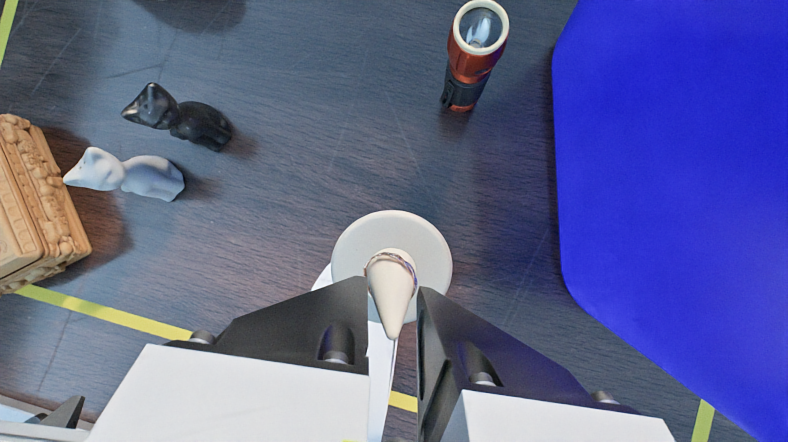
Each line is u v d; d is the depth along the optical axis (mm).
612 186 275
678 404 411
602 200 293
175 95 459
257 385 78
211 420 71
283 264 445
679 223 198
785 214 136
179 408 72
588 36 307
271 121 450
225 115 454
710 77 171
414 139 438
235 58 455
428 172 436
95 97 466
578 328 420
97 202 463
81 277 462
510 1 434
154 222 457
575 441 81
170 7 462
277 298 445
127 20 466
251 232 449
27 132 442
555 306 423
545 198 426
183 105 394
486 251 429
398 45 442
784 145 136
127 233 459
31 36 474
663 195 211
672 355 216
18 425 80
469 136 433
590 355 419
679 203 197
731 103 160
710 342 178
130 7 466
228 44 456
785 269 137
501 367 102
